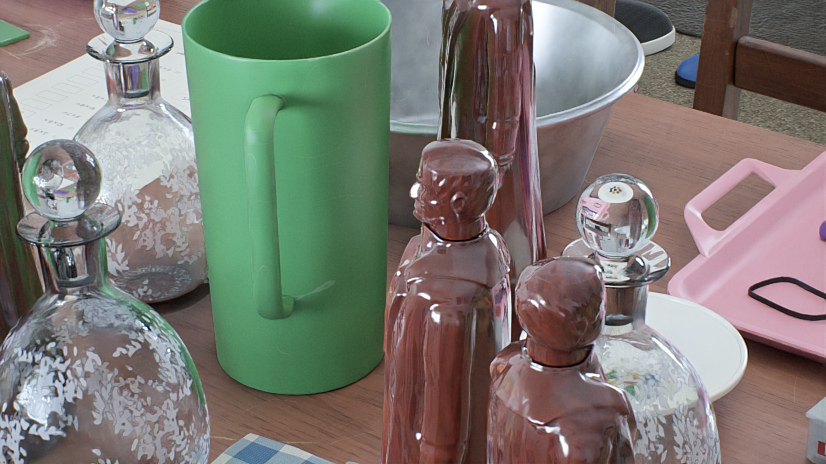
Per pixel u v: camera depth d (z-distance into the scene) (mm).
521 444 779
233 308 1193
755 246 1363
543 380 773
